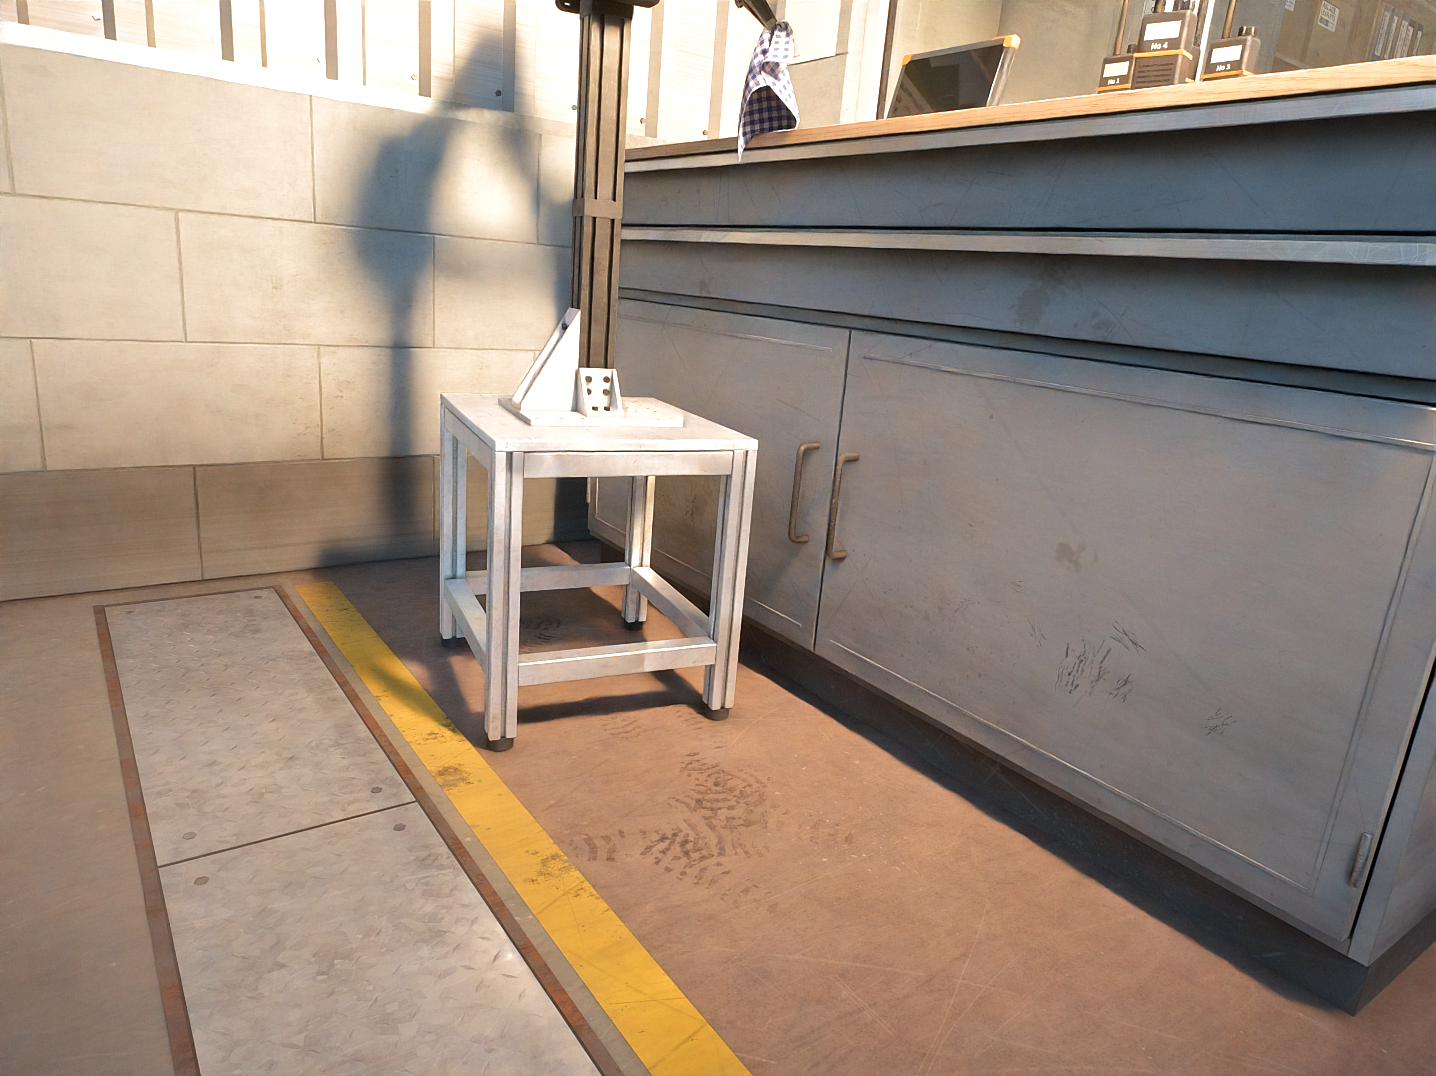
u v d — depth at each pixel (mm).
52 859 1076
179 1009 882
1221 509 1015
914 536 1384
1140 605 1102
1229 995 1016
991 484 1261
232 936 980
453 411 1530
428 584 2072
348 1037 866
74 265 1714
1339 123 894
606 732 1478
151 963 936
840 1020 937
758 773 1393
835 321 1507
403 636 1781
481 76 2073
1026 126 1136
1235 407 994
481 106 2090
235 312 1884
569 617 1947
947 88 1687
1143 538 1091
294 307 1945
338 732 1408
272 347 1941
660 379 1913
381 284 2032
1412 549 874
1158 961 1061
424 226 2052
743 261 1659
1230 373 1014
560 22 2142
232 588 1951
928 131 1302
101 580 1871
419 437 2170
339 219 1950
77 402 1771
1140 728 1116
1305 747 968
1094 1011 977
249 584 1982
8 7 1573
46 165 1653
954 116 1256
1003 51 1600
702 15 2340
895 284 1372
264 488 2003
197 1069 821
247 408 1944
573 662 1403
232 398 1922
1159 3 1144
